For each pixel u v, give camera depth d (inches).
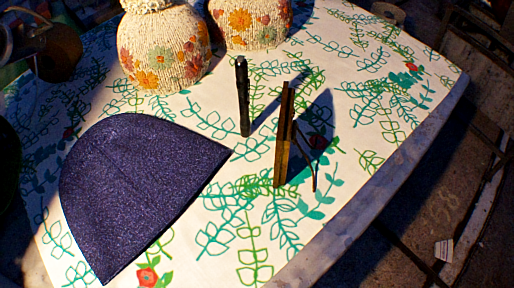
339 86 19.15
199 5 26.67
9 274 12.19
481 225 41.43
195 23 17.53
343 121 17.39
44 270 12.56
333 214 14.05
